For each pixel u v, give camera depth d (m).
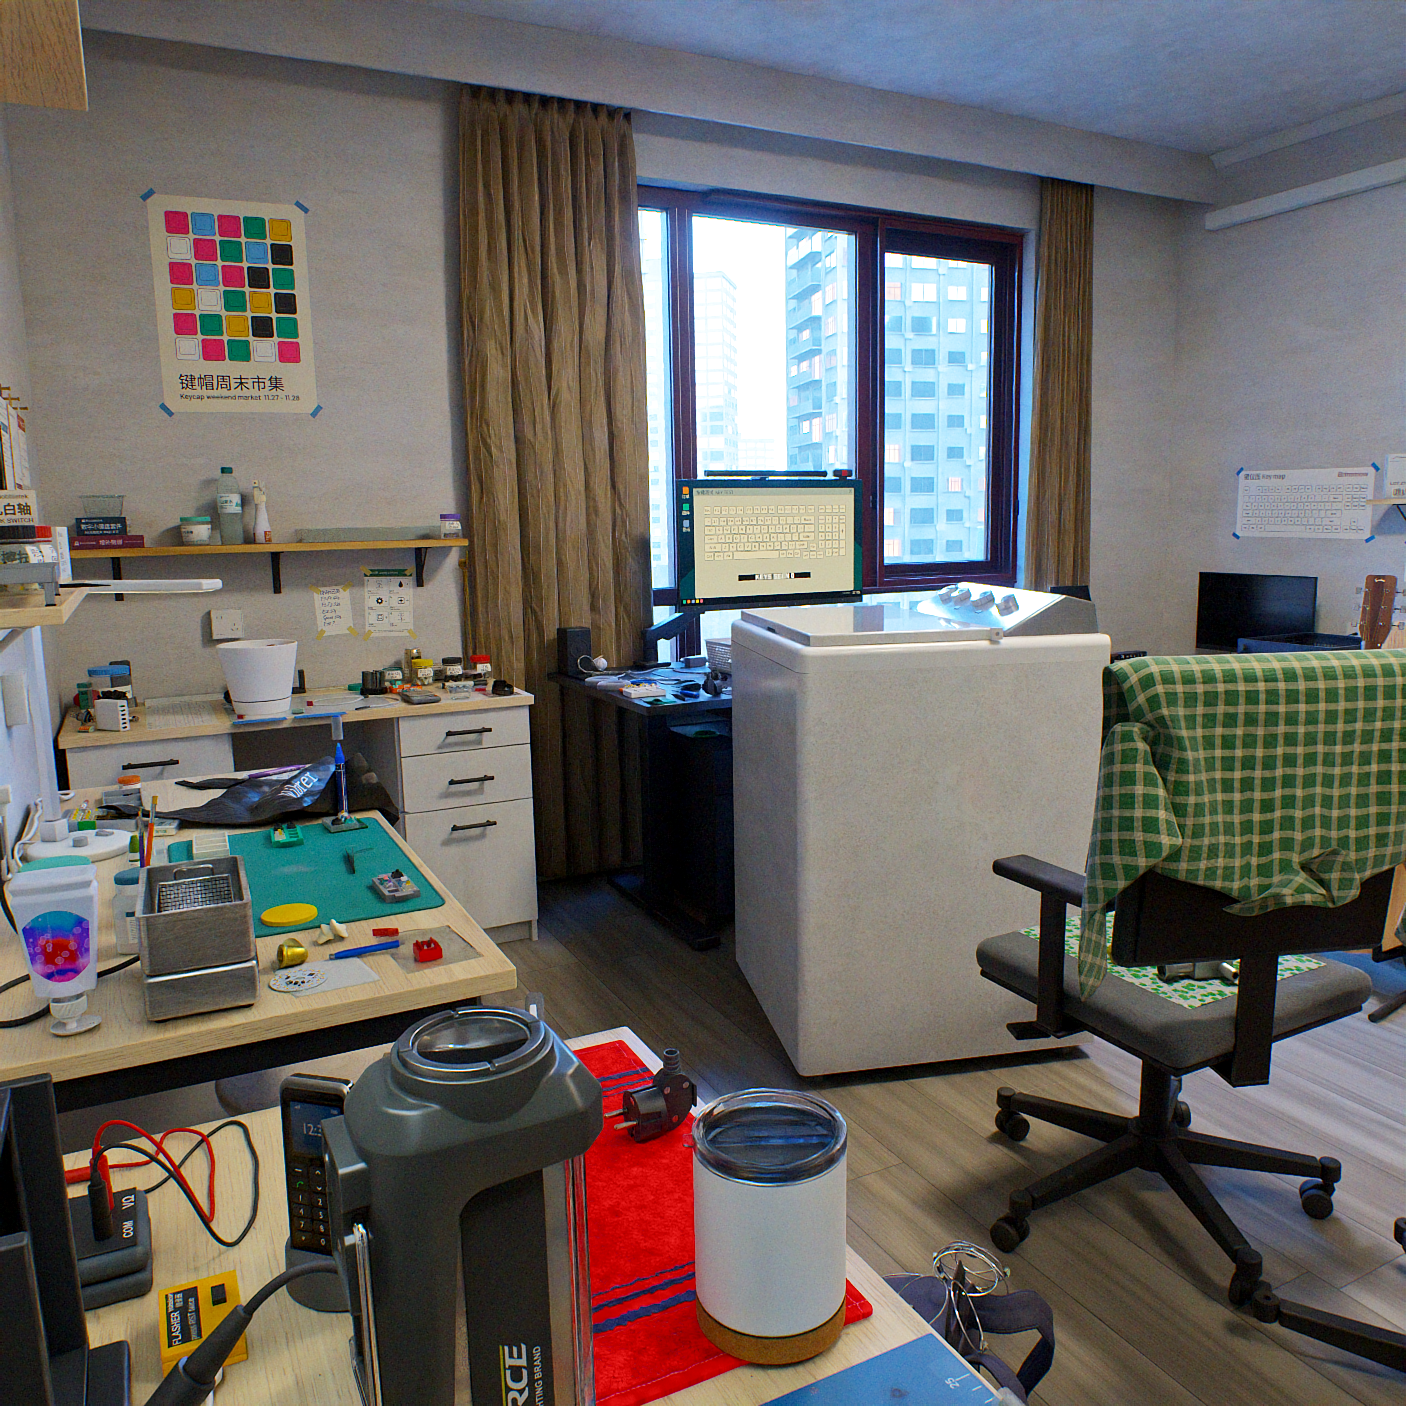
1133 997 1.743
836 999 2.388
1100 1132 2.035
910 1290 1.186
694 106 3.550
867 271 4.232
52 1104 0.582
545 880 3.863
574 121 3.500
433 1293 0.243
